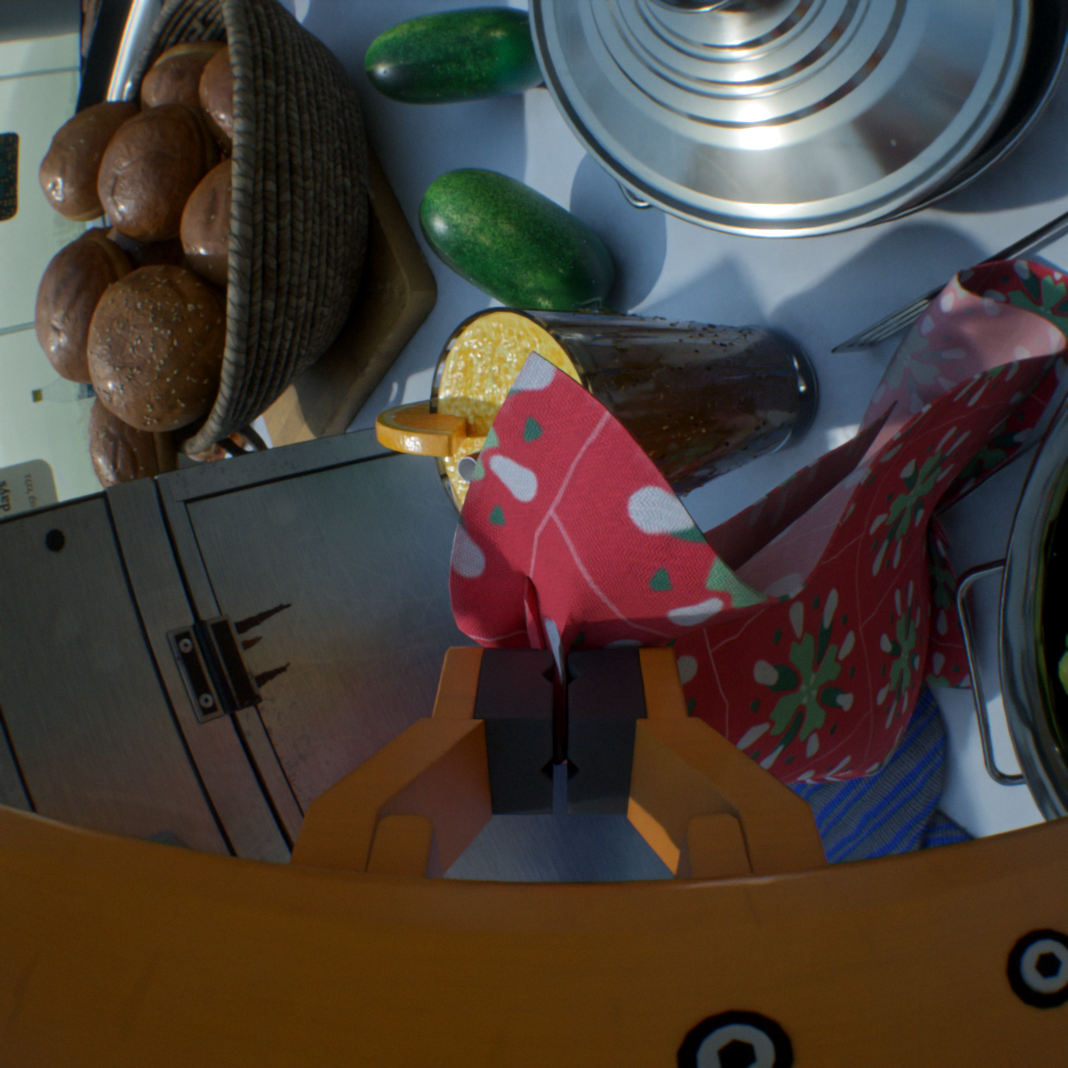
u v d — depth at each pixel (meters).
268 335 0.365
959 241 0.202
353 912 0.051
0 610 0.239
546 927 0.050
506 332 0.190
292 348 0.391
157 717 0.263
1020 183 0.177
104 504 0.280
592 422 0.092
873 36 0.135
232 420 0.405
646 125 0.200
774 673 0.142
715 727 0.132
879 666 0.177
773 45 0.154
